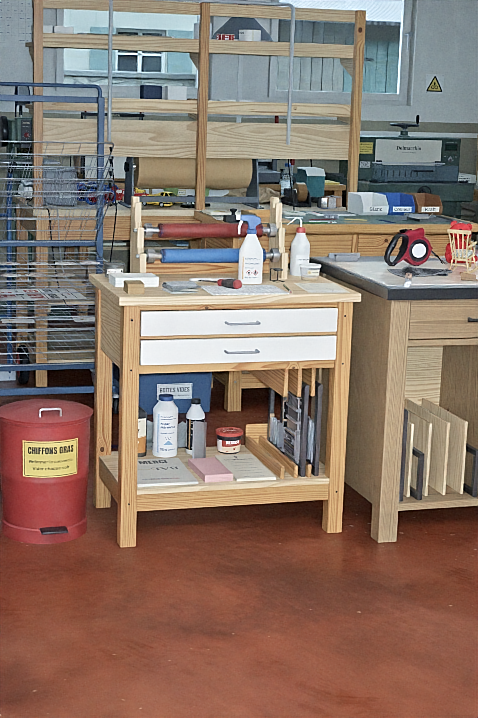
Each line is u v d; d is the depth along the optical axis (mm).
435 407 5063
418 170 8933
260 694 3550
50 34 6573
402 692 3589
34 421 4524
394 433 4673
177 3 6717
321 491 4793
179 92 6972
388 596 4254
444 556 4629
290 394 4864
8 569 4376
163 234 4822
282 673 3679
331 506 4807
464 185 9072
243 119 9506
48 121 6656
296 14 6901
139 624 3975
